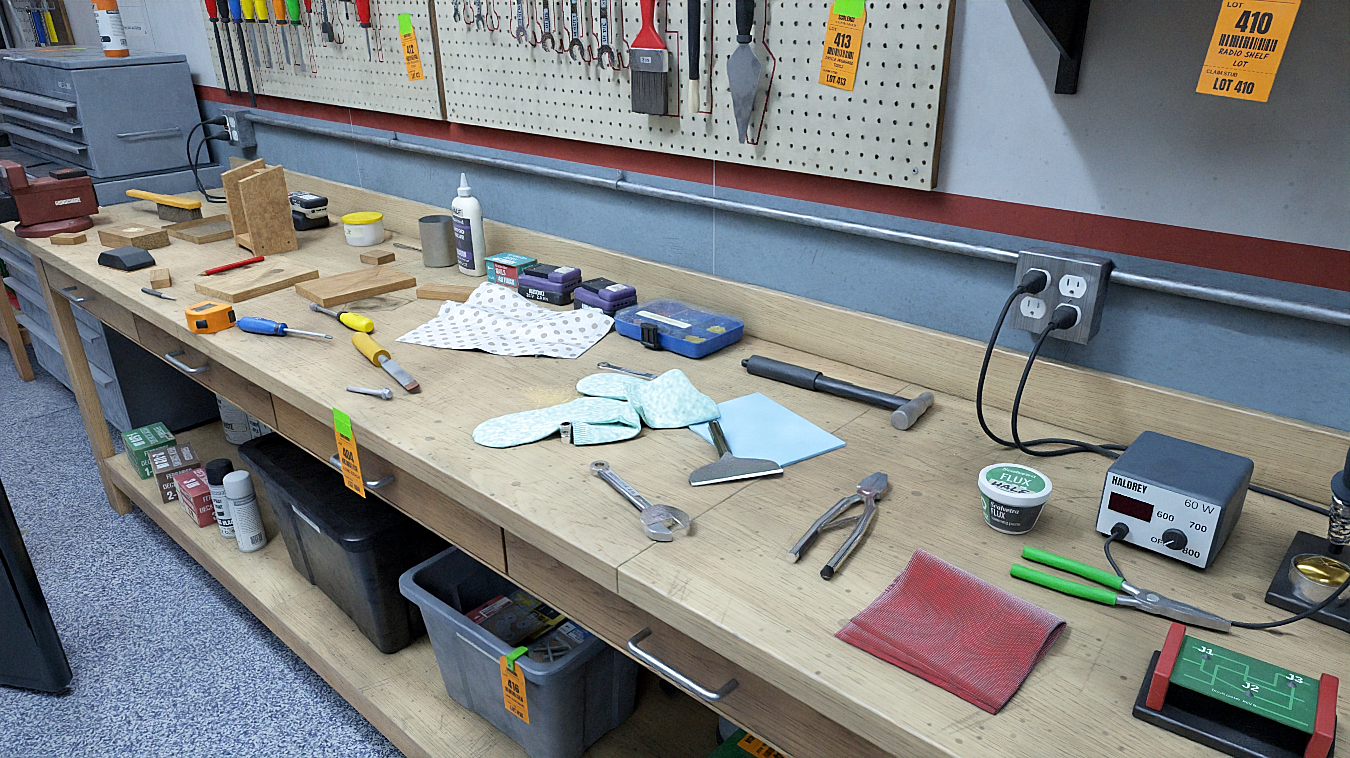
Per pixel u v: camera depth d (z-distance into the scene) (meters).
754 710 0.961
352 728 1.973
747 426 1.271
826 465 1.175
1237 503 0.972
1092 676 0.815
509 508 1.093
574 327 1.622
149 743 1.942
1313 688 0.737
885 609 0.895
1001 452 1.200
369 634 1.908
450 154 2.040
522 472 1.170
